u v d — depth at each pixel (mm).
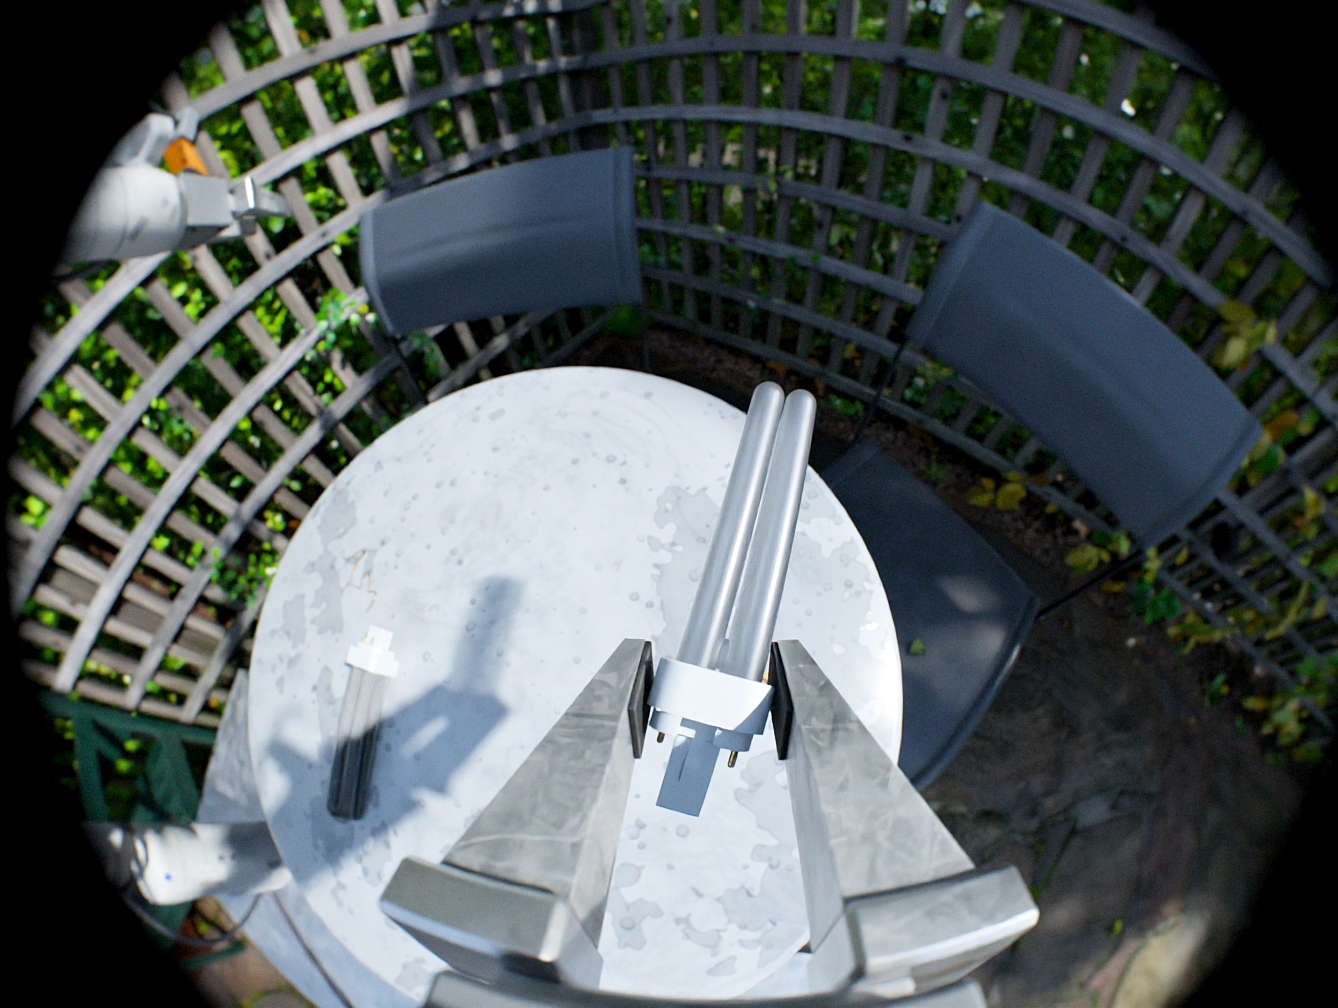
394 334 566
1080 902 530
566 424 386
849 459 665
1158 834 558
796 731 88
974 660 487
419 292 508
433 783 226
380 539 326
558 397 406
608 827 69
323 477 862
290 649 267
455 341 1683
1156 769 674
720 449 367
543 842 54
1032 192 512
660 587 304
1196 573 963
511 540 325
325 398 806
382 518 338
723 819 223
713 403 395
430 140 618
